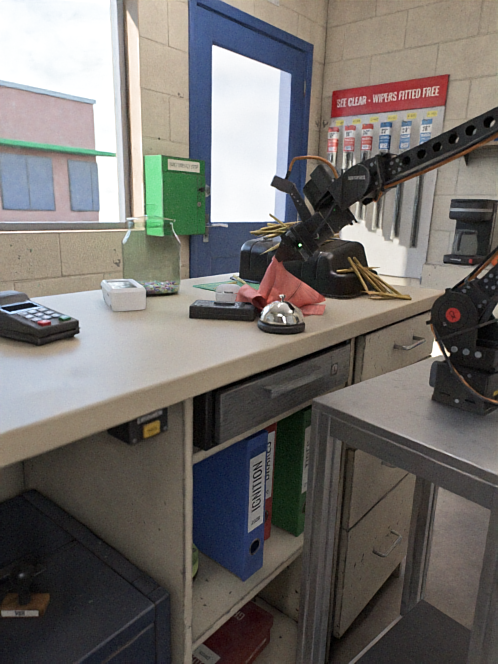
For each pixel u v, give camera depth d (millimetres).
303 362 860
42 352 705
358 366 1046
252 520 934
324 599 920
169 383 612
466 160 2758
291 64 2990
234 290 1043
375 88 3024
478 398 775
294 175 3216
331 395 851
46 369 635
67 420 510
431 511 1172
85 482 894
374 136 3087
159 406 606
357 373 1050
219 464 938
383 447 740
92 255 2192
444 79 2768
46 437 496
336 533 1143
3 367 639
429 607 1138
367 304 1129
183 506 716
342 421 794
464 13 2673
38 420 489
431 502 1154
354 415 772
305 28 3025
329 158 3209
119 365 659
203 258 2722
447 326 814
